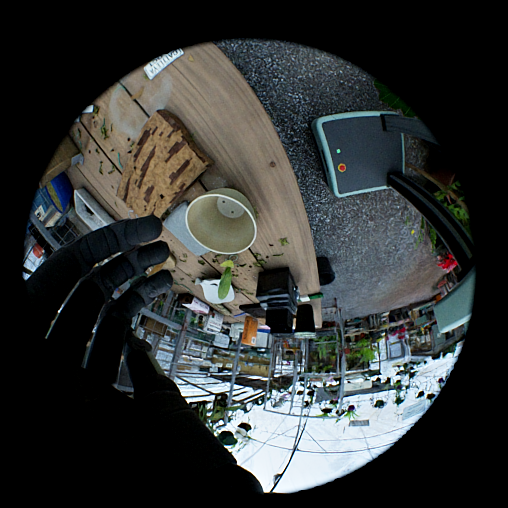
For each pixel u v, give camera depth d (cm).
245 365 440.0
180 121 9.7
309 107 38.9
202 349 510.0
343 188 58.4
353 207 87.3
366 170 44.6
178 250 33.7
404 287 158.6
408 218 69.6
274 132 11.2
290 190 17.5
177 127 9.7
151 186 16.7
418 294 168.9
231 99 7.9
